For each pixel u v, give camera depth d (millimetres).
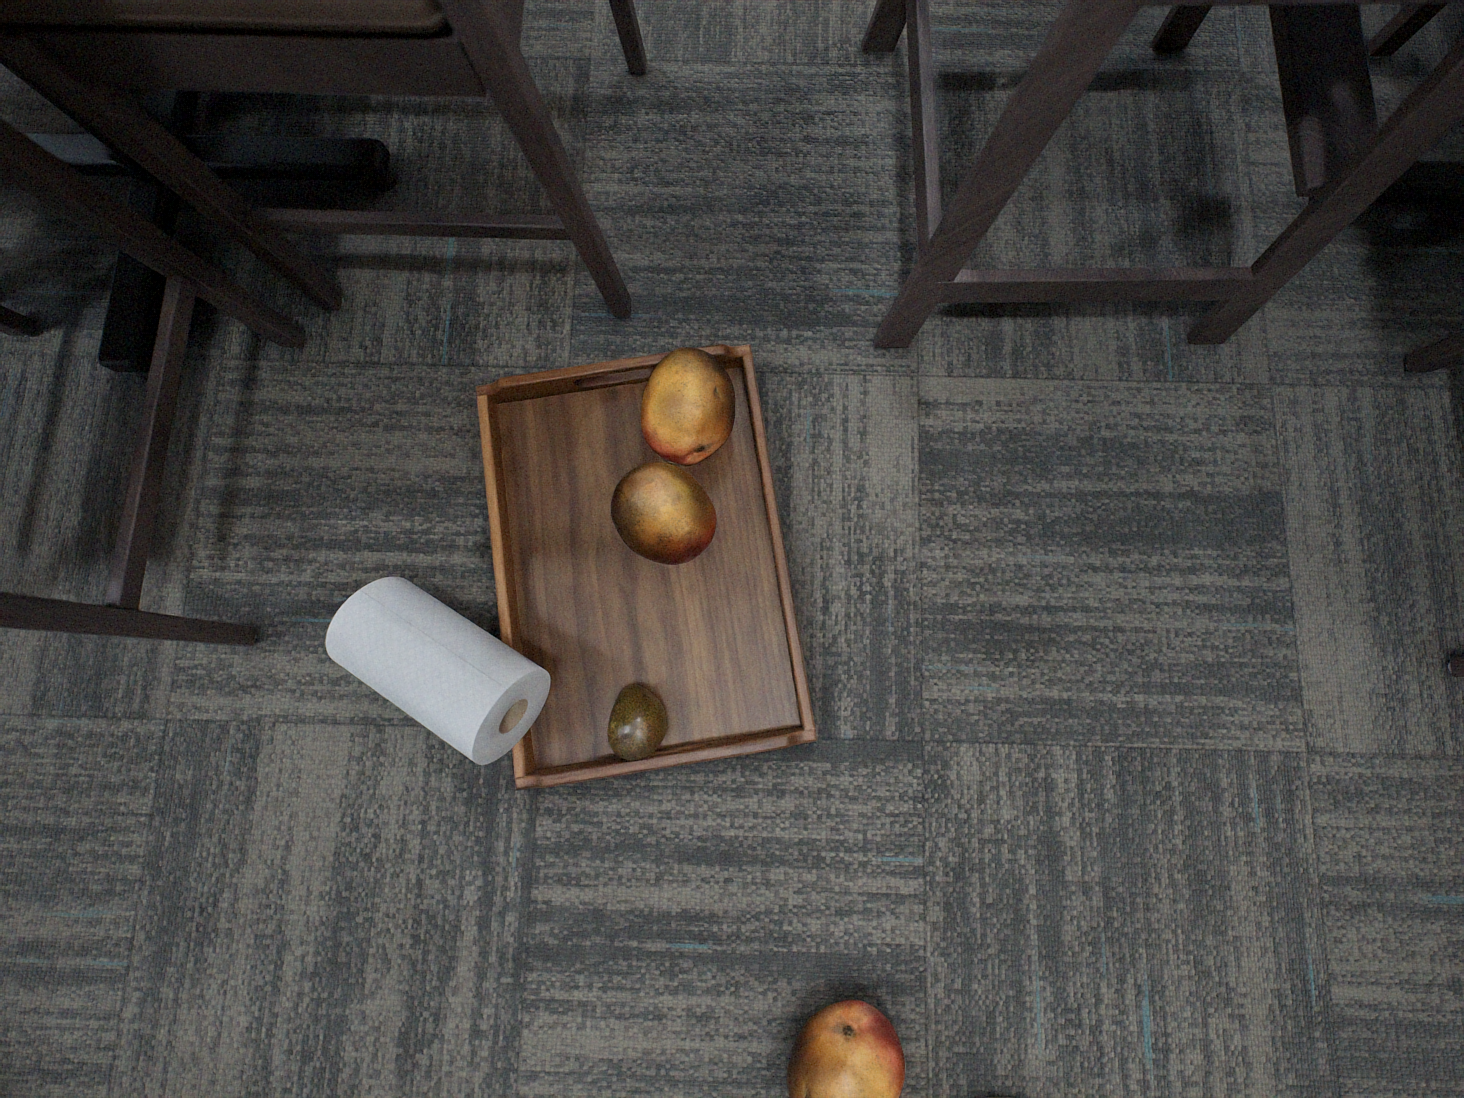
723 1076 778
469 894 810
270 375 913
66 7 482
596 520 871
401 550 875
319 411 905
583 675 840
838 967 795
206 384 911
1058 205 946
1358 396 901
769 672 840
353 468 892
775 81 979
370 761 834
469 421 902
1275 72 978
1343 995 788
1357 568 865
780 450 893
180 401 908
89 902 810
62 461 896
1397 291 924
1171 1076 776
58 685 850
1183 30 951
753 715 832
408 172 959
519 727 772
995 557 870
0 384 913
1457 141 959
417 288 932
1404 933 798
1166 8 995
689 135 966
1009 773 828
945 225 684
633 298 928
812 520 879
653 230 944
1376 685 843
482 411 860
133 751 837
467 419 902
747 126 968
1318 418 897
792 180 954
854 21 994
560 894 809
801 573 868
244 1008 792
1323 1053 779
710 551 864
